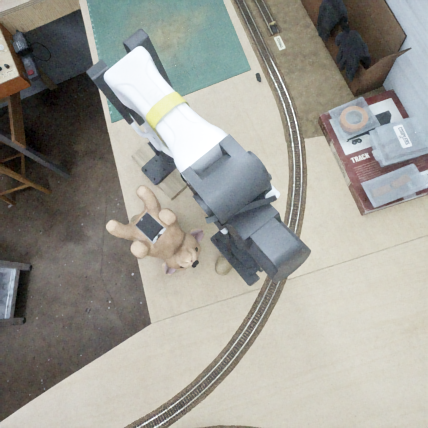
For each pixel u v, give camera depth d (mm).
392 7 674
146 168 848
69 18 2007
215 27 956
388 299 666
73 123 2322
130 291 1882
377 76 743
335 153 753
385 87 786
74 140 2278
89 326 1876
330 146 771
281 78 858
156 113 345
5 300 1872
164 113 341
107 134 2232
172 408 689
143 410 706
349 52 708
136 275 1901
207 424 672
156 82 362
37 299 1995
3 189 2292
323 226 734
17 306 2011
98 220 2058
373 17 728
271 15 920
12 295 1887
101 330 1854
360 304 674
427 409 606
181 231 671
